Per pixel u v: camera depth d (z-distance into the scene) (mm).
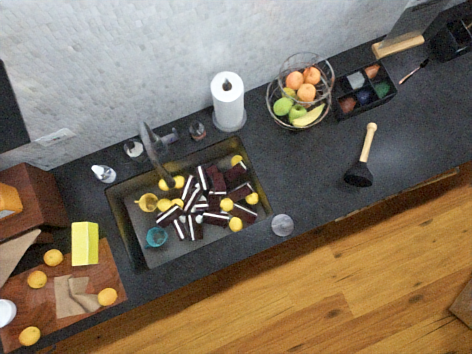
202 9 986
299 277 2291
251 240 1476
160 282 1446
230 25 1106
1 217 1249
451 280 2287
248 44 1249
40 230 1353
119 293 1436
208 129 1568
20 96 1016
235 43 1210
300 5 1160
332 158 1542
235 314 2250
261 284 2283
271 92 1600
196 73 1286
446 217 2363
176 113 1523
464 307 2035
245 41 1224
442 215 2365
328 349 2211
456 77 1612
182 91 1367
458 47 1502
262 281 2287
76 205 1506
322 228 2350
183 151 1549
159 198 1743
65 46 907
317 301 2264
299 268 2302
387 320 2242
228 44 1198
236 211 1664
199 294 2273
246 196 1667
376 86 1522
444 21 1664
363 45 1642
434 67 1621
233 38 1178
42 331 1410
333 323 2239
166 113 1486
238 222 1662
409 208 2374
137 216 1727
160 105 1400
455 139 1557
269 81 1609
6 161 1324
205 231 1712
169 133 1565
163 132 1566
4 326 1414
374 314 2249
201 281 2288
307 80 1294
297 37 1346
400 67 1622
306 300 2265
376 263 2308
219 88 1293
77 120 1259
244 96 1597
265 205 1655
